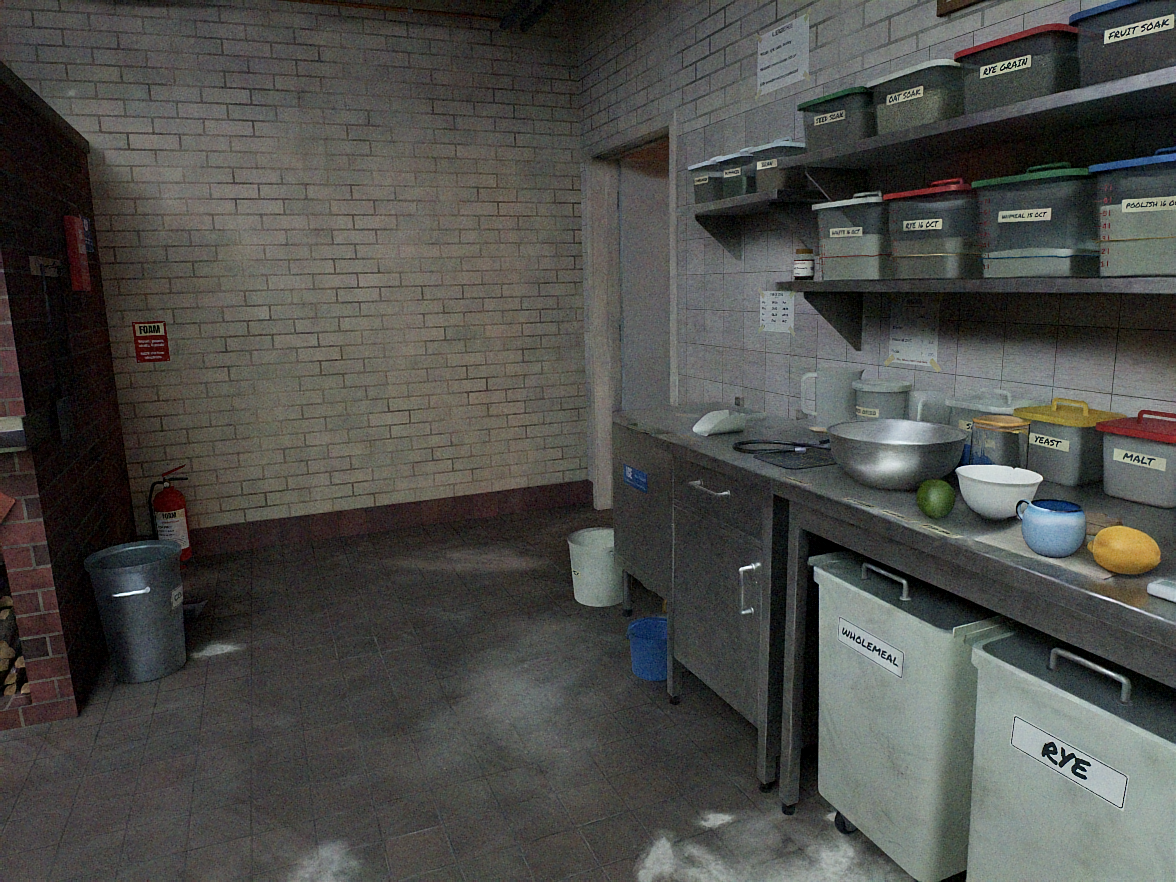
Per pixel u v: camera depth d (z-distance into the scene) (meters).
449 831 1.934
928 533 1.404
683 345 3.588
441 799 2.059
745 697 2.090
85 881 1.762
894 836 1.618
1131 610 1.064
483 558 3.912
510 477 4.632
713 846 1.861
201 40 3.629
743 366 3.158
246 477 4.051
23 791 2.094
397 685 2.667
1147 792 1.094
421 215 4.173
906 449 1.598
